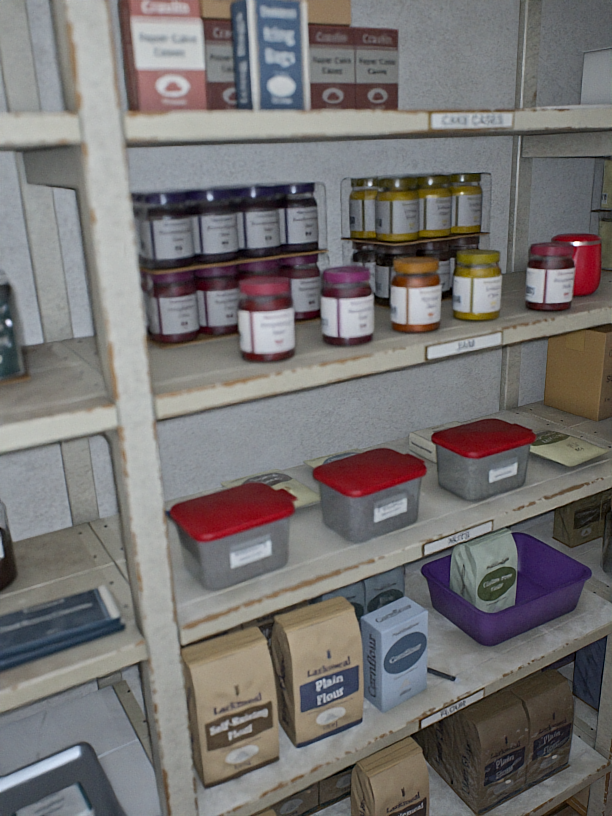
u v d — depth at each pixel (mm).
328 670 1185
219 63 1017
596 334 1574
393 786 1381
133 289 819
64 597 995
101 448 1269
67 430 819
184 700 1004
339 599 1227
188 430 1345
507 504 1264
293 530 1205
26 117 716
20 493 1219
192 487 1380
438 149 1460
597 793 1704
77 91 738
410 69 1380
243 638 1138
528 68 1490
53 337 1156
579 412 1654
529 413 1689
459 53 1426
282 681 1204
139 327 834
